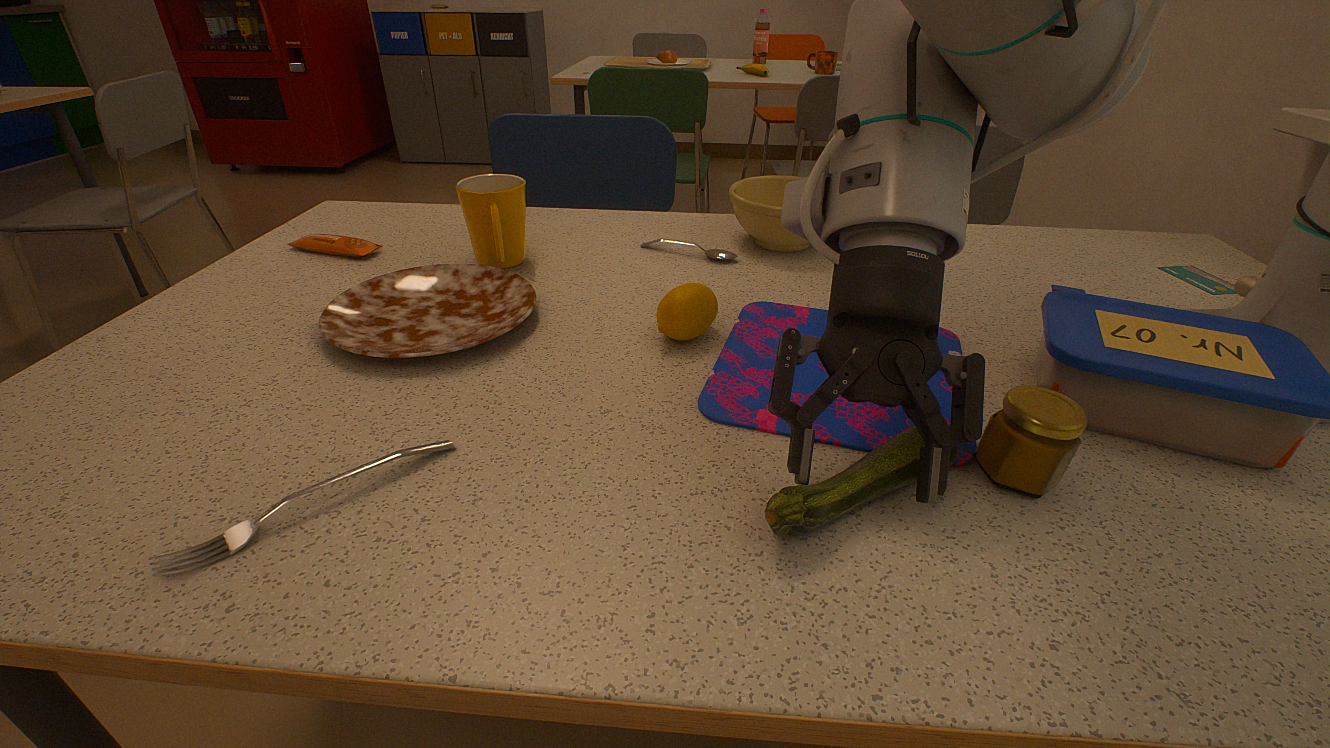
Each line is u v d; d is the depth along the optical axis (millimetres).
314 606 366
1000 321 687
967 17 325
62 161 4181
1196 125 1179
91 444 489
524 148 1303
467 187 780
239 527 411
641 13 3948
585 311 696
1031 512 439
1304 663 340
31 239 2930
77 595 369
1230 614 368
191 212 3278
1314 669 337
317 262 807
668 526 424
